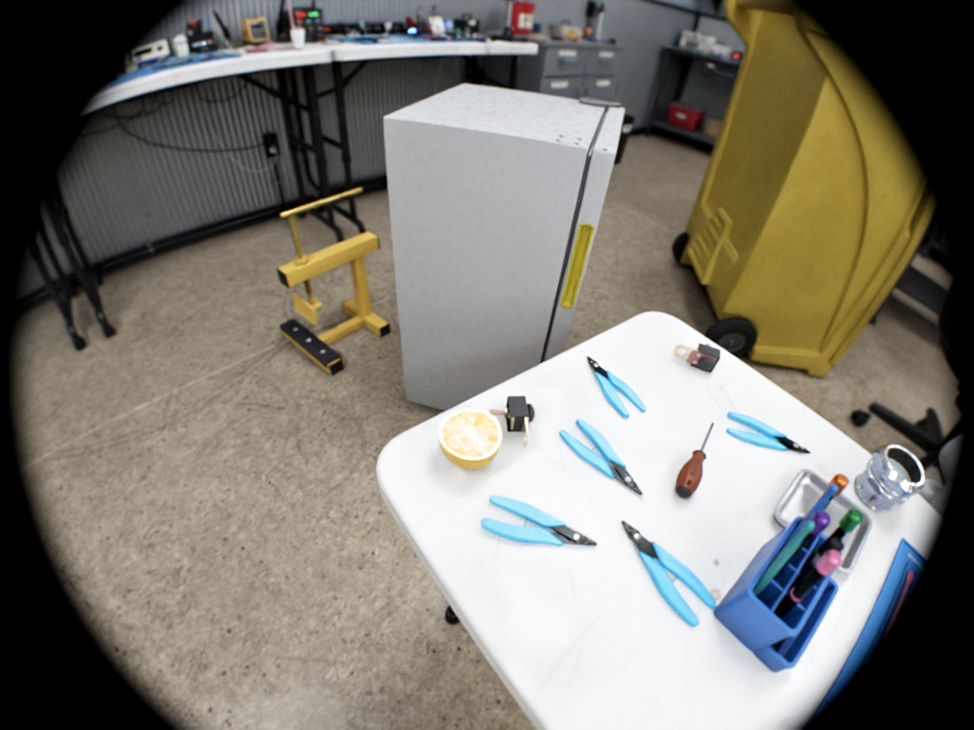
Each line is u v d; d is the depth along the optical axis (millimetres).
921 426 1413
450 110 851
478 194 832
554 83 2399
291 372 1434
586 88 2608
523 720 782
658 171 3403
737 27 1420
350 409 1338
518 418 528
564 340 1013
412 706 787
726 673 355
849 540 457
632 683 349
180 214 1917
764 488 510
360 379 1436
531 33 2478
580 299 1894
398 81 2298
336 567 982
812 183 1169
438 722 770
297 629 872
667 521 471
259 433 1242
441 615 925
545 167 760
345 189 2466
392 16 2043
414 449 518
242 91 1796
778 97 1272
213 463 1151
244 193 2080
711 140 3832
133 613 834
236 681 777
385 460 503
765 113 1364
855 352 1788
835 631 379
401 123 778
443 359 1183
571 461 522
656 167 3482
